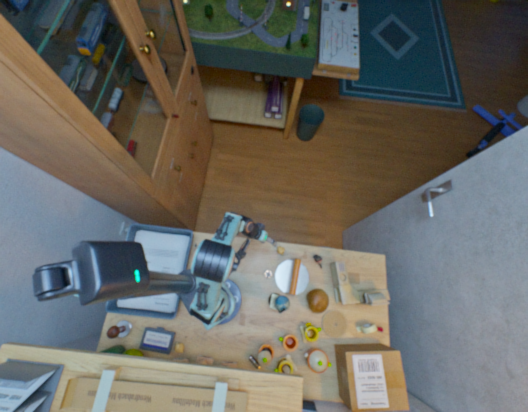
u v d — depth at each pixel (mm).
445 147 2223
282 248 953
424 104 2366
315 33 1409
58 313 1073
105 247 252
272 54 1343
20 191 835
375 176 2087
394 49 2584
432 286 918
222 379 481
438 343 866
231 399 457
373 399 736
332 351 870
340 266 896
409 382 996
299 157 2105
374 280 958
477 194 766
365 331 858
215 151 2079
